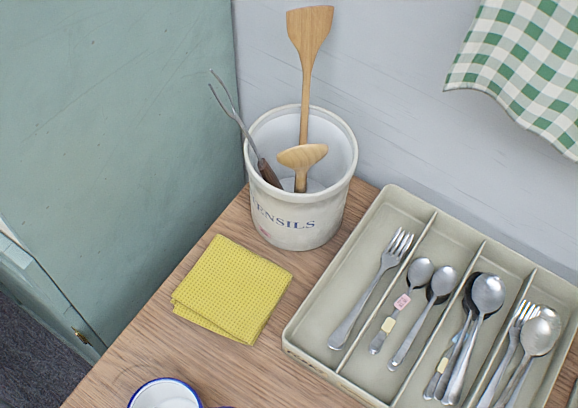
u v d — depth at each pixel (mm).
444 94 672
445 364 709
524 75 489
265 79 858
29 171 580
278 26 754
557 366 683
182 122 802
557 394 707
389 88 720
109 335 936
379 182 882
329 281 780
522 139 650
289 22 644
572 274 768
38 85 531
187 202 945
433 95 684
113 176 721
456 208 817
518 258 758
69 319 802
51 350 1485
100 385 704
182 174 881
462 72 528
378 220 831
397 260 781
